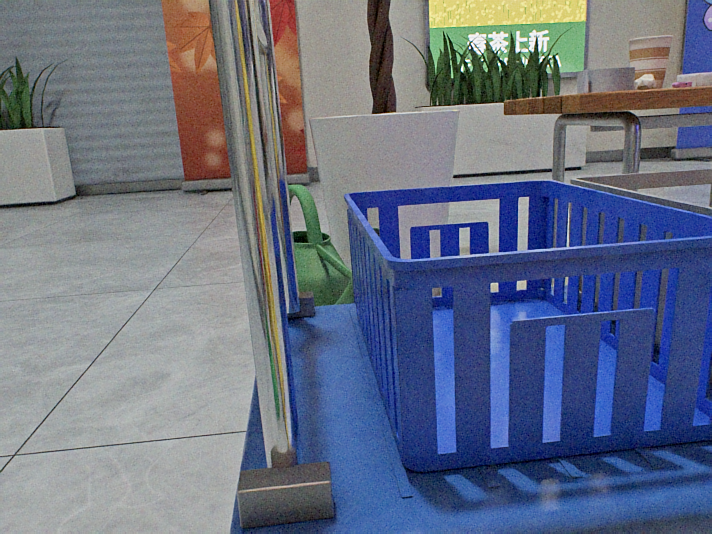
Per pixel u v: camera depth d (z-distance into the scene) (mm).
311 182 3992
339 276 1033
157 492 680
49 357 1111
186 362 1051
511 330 387
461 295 376
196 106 3631
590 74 1159
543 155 3776
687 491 378
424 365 387
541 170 3820
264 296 349
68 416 875
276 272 350
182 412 868
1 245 2297
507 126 3704
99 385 976
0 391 974
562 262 378
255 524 365
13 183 3468
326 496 366
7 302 1498
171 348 1122
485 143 3716
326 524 366
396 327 377
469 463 411
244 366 1020
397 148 1142
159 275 1687
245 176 331
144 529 618
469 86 3753
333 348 646
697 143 4047
